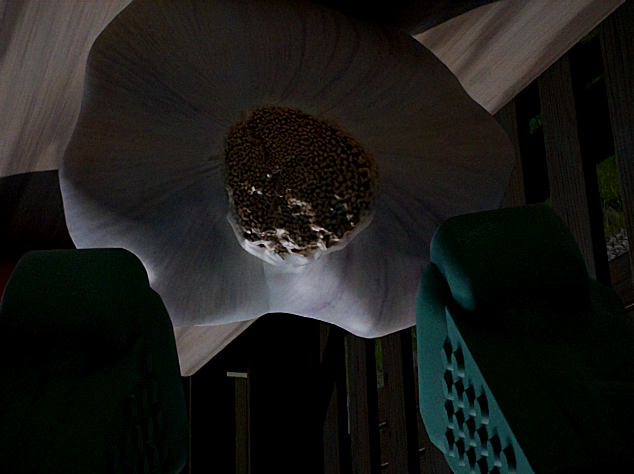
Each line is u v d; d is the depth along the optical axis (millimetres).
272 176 167
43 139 239
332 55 173
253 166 168
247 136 169
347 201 168
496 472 116
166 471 135
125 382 120
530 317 123
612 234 2352
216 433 2153
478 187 176
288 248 173
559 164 1331
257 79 170
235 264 176
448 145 175
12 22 196
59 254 129
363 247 173
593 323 124
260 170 168
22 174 255
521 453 106
